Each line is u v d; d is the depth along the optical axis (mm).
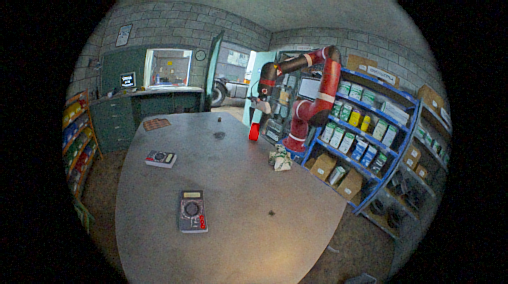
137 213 154
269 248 199
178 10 891
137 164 292
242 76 11541
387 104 742
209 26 1485
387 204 871
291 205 337
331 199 373
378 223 699
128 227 101
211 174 391
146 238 114
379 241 489
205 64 1930
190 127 672
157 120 645
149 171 296
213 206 282
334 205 344
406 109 647
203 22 1363
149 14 558
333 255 584
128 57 798
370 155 1001
